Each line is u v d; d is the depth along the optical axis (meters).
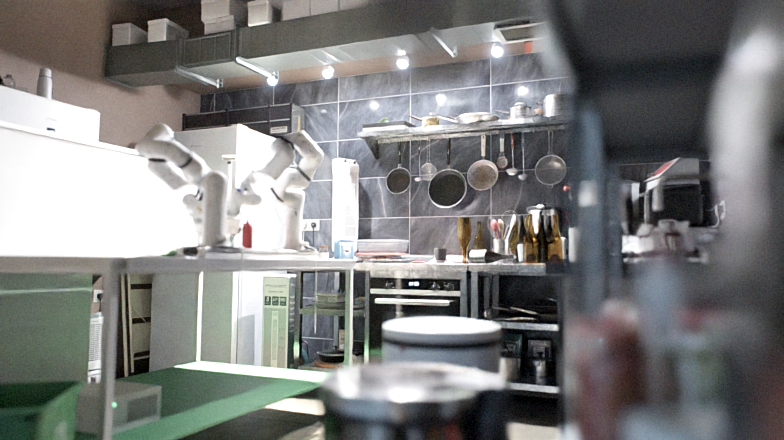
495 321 3.483
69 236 3.046
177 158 2.403
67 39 4.012
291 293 4.038
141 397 2.338
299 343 3.975
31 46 3.775
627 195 3.407
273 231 4.538
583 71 0.854
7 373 2.902
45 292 3.093
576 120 0.873
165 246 3.645
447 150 4.178
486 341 1.651
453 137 4.267
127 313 4.312
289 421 3.261
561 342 1.707
